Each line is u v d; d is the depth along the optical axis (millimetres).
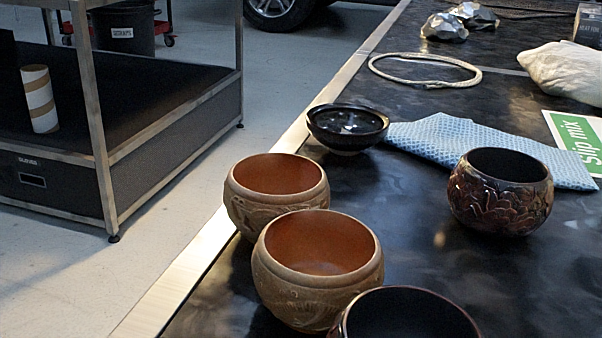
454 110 705
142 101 2076
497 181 394
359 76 828
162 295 346
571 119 695
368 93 753
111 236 1739
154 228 1822
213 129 2357
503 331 330
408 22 1266
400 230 431
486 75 871
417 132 588
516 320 340
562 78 748
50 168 1670
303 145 577
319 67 3774
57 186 1698
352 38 4692
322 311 291
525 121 680
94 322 1401
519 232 406
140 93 2162
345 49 4304
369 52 973
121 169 1697
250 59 3885
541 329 333
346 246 362
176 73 2438
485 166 466
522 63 840
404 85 796
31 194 1759
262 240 317
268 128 2691
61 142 1696
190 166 2263
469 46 1063
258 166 436
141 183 1836
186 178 2163
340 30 4982
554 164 552
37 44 2819
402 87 787
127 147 1697
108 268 1611
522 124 669
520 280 378
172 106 2040
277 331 322
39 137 1725
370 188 494
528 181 451
